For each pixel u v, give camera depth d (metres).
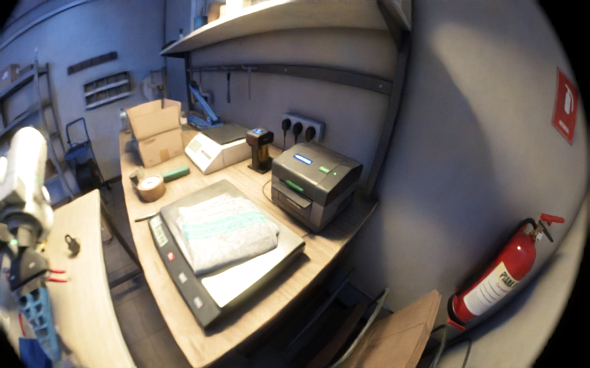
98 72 1.362
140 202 0.574
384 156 0.544
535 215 0.182
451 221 0.458
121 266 1.146
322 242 0.495
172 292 0.341
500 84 0.216
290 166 0.519
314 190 0.462
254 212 0.469
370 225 0.729
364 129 0.612
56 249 0.343
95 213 0.540
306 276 0.409
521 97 0.169
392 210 0.631
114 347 0.206
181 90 1.797
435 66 0.354
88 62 1.186
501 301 0.271
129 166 0.774
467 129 0.349
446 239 0.483
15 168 0.082
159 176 0.624
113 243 1.310
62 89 1.057
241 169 0.788
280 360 0.789
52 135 1.042
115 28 1.232
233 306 0.313
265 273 0.358
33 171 0.122
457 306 0.357
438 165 0.454
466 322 0.305
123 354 0.202
